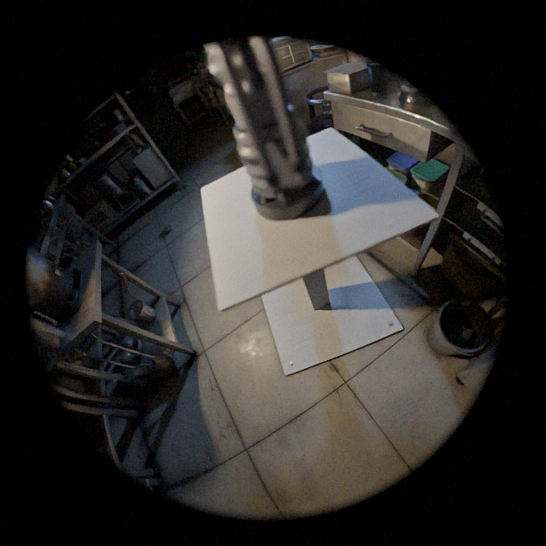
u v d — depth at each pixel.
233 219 0.628
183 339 1.409
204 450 1.019
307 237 0.504
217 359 1.259
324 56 1.080
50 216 1.509
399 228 0.436
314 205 0.538
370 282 1.174
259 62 0.304
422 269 1.120
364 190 0.520
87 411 0.898
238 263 0.535
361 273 1.218
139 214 2.552
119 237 2.444
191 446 1.047
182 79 2.884
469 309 0.789
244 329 1.300
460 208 0.716
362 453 0.815
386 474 0.735
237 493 0.868
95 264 0.902
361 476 0.766
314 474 0.829
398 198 0.474
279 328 1.216
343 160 0.604
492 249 0.602
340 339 1.079
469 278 0.857
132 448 1.127
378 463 0.772
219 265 0.553
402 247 1.224
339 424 0.904
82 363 1.207
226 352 1.263
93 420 0.925
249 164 0.455
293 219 0.548
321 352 1.079
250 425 1.020
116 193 2.240
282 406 1.021
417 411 0.822
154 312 1.307
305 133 0.427
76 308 0.775
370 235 0.451
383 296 1.125
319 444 0.888
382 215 0.466
